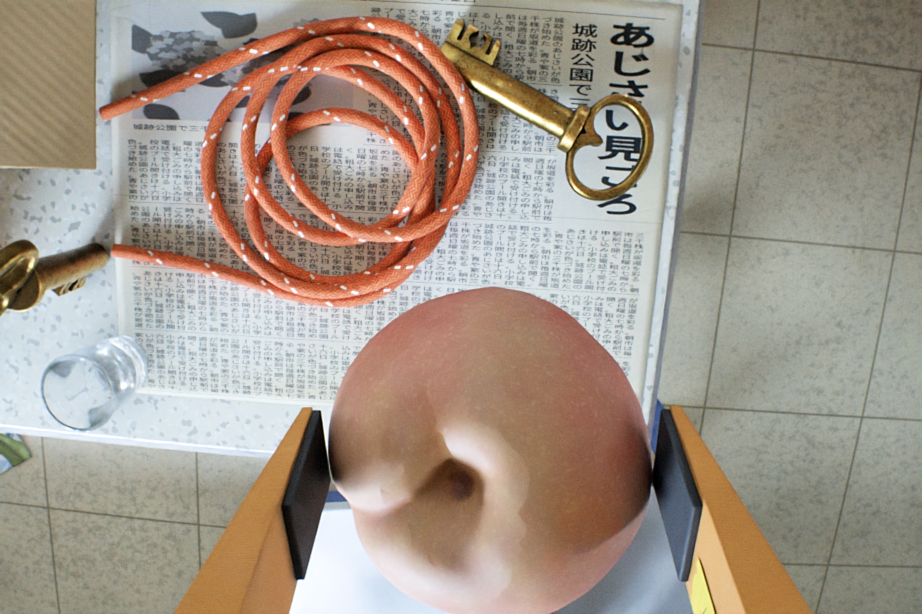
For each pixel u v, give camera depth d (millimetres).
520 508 149
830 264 1238
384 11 502
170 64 512
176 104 518
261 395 564
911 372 1278
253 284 535
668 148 519
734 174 1208
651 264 538
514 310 171
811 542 1355
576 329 177
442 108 507
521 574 151
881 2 1141
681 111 514
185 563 1385
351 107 517
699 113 1188
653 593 714
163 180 530
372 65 501
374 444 160
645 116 496
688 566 149
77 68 422
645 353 553
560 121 491
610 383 168
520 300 178
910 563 1363
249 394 565
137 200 534
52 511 1368
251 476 1342
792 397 1291
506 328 165
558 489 149
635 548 703
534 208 530
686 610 718
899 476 1323
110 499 1359
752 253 1236
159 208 535
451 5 501
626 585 713
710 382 1288
